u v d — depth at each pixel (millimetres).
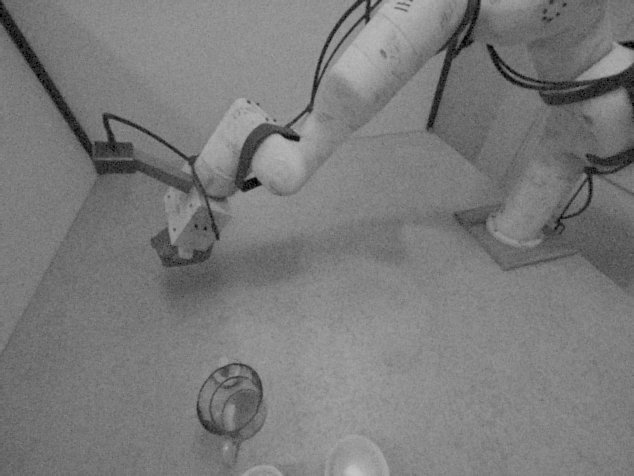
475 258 650
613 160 423
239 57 805
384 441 408
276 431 418
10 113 616
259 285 602
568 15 316
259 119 377
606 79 350
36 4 641
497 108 1215
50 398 452
